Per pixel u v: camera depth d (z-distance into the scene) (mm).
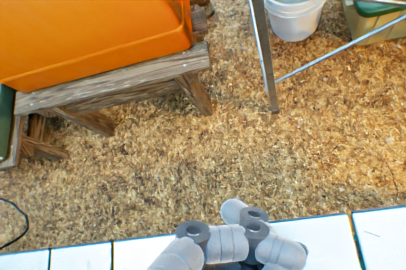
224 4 1332
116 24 696
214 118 1176
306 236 317
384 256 293
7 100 1064
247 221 196
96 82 900
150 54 825
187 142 1176
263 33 651
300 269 173
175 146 1186
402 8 876
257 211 234
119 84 873
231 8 1315
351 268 297
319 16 1096
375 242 298
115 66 862
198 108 1102
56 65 820
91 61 825
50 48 752
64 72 862
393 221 299
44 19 655
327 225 315
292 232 322
